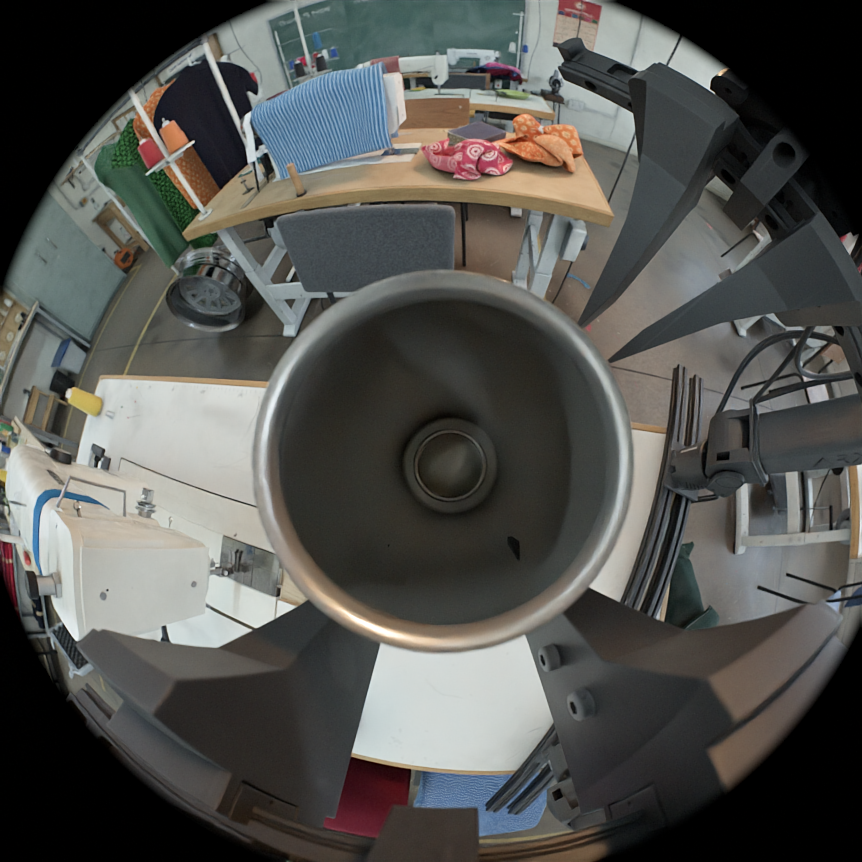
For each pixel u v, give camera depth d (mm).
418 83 1490
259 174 605
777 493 885
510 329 62
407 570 76
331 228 489
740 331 1253
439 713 263
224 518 343
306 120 460
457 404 157
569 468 72
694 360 1225
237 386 403
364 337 63
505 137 646
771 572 845
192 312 1229
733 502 994
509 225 1524
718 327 1297
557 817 99
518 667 280
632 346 74
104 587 101
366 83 374
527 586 55
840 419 88
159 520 340
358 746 243
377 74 357
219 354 1323
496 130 622
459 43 1235
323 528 63
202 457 370
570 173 578
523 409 100
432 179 557
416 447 202
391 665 286
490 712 261
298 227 485
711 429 236
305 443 64
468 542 111
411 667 285
